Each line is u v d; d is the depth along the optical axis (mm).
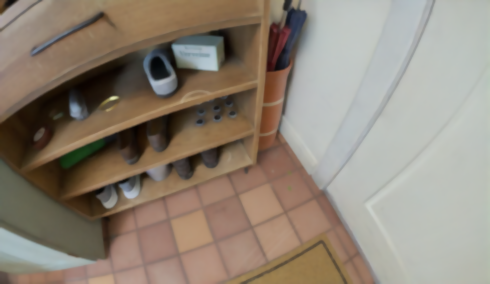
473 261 185
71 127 420
